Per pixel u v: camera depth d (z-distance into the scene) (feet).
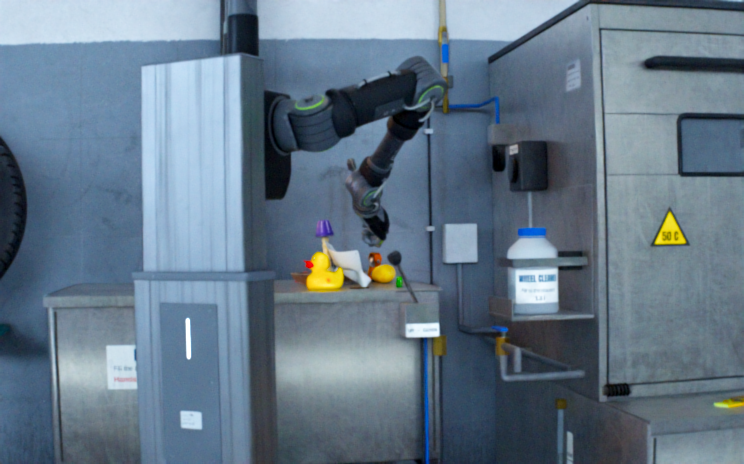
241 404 6.683
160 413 6.930
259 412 6.757
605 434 8.228
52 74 10.992
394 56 11.510
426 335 8.402
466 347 11.582
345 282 9.628
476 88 11.632
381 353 8.601
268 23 11.323
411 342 8.636
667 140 8.472
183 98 6.914
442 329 11.547
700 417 7.410
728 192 8.545
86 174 11.034
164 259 6.969
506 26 11.690
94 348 8.280
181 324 6.851
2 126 10.910
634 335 8.412
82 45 11.040
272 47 11.326
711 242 8.517
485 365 11.609
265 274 6.857
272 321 6.934
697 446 7.425
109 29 11.083
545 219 9.733
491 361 11.619
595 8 8.414
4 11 10.921
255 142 6.877
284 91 11.339
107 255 11.056
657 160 8.457
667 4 8.465
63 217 10.994
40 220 10.959
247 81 6.800
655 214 8.449
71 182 11.010
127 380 8.311
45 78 10.981
